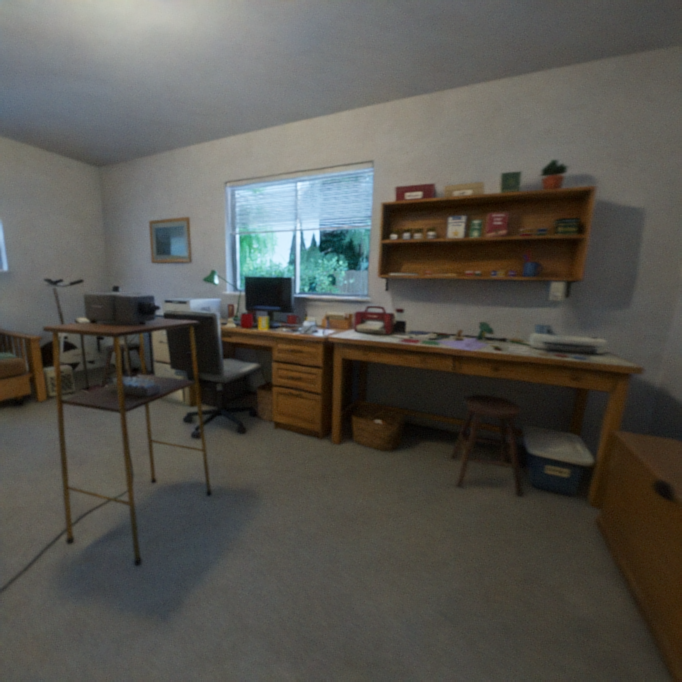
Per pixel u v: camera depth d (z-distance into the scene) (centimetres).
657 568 97.4
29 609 97.4
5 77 202.2
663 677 84.0
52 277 335.9
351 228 254.1
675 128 164.8
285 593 107.3
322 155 249.9
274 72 195.8
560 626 98.1
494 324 216.3
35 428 219.9
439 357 176.3
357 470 183.4
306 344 210.1
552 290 183.2
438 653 90.1
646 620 97.9
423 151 218.9
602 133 177.9
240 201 295.0
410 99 217.4
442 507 153.6
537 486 169.6
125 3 147.2
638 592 104.7
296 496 158.6
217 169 294.6
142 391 123.1
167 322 132.8
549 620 100.0
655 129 168.2
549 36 159.3
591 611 102.9
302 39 168.4
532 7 143.2
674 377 170.0
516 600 106.7
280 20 156.3
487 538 134.4
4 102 231.5
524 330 209.2
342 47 173.4
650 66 165.1
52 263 334.7
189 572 113.8
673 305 175.9
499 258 206.7
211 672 83.7
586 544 131.8
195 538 129.6
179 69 194.5
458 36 162.5
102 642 89.4
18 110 242.8
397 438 209.3
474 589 110.6
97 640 89.9
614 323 188.5
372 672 85.0
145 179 336.3
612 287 186.4
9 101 230.2
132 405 113.5
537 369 157.0
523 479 178.6
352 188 248.5
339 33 163.6
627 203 177.9
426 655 89.5
